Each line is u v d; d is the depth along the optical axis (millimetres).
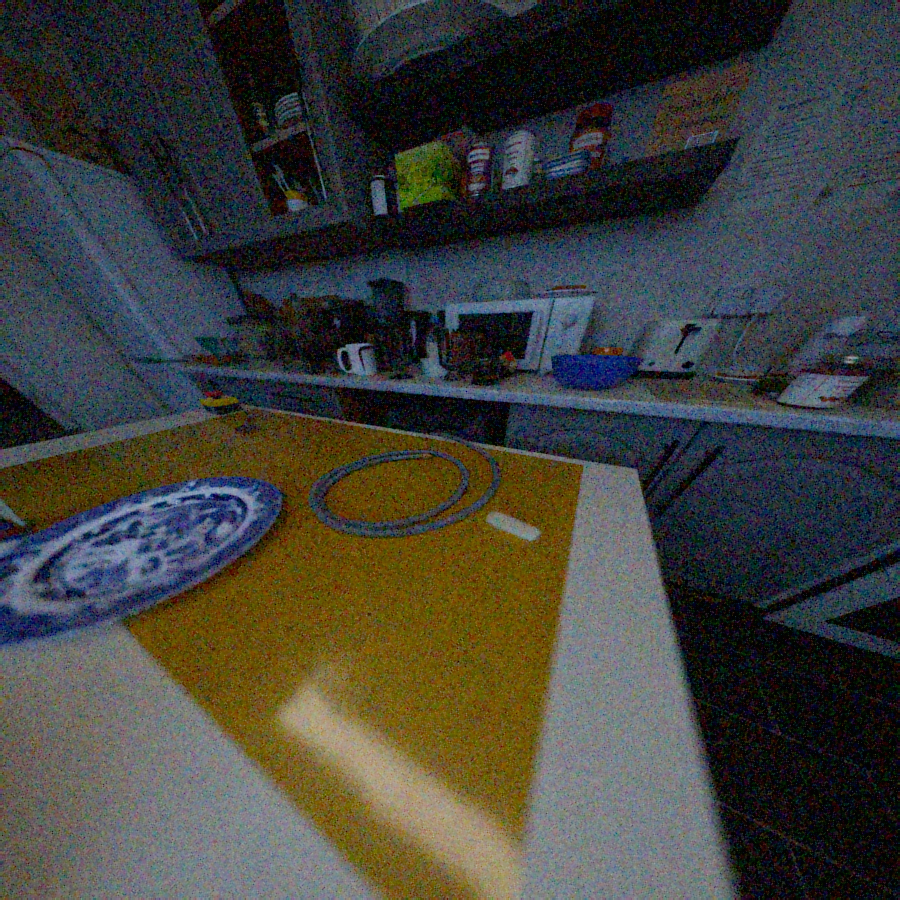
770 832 495
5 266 1209
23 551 268
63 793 137
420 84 598
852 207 594
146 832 126
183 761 147
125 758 148
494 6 499
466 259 959
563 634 205
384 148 801
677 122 522
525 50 525
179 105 764
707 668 732
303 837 124
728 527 647
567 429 657
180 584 228
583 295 743
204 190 900
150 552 278
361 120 693
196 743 153
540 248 857
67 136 915
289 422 690
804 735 610
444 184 682
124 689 177
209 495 367
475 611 222
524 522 322
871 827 498
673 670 182
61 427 1691
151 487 408
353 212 777
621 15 468
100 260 1039
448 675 181
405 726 158
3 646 184
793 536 597
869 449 451
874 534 529
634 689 173
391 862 118
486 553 279
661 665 185
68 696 174
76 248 1034
